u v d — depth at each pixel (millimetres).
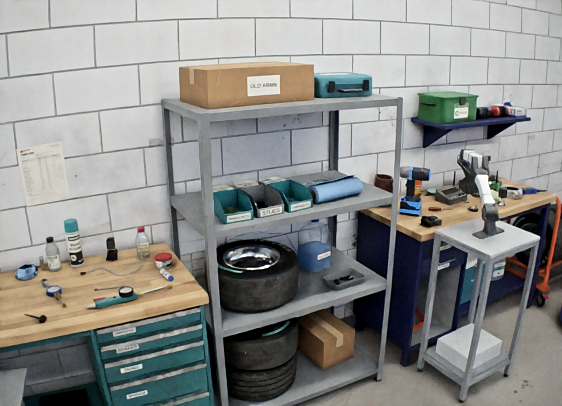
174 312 1963
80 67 2116
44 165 2153
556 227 3282
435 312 3150
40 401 2250
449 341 2724
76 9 2031
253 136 2627
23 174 2114
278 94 2118
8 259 2173
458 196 3063
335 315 3257
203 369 2127
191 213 2237
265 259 2551
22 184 2124
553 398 2476
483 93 3380
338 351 2779
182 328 1998
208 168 1938
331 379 2675
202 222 2130
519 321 2598
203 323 2063
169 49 2291
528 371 2747
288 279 2344
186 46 2326
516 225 3672
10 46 1935
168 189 2449
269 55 2545
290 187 2419
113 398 1950
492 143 3565
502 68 3418
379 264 2975
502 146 3635
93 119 2211
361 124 2936
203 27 2338
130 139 2322
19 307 1859
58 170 2191
